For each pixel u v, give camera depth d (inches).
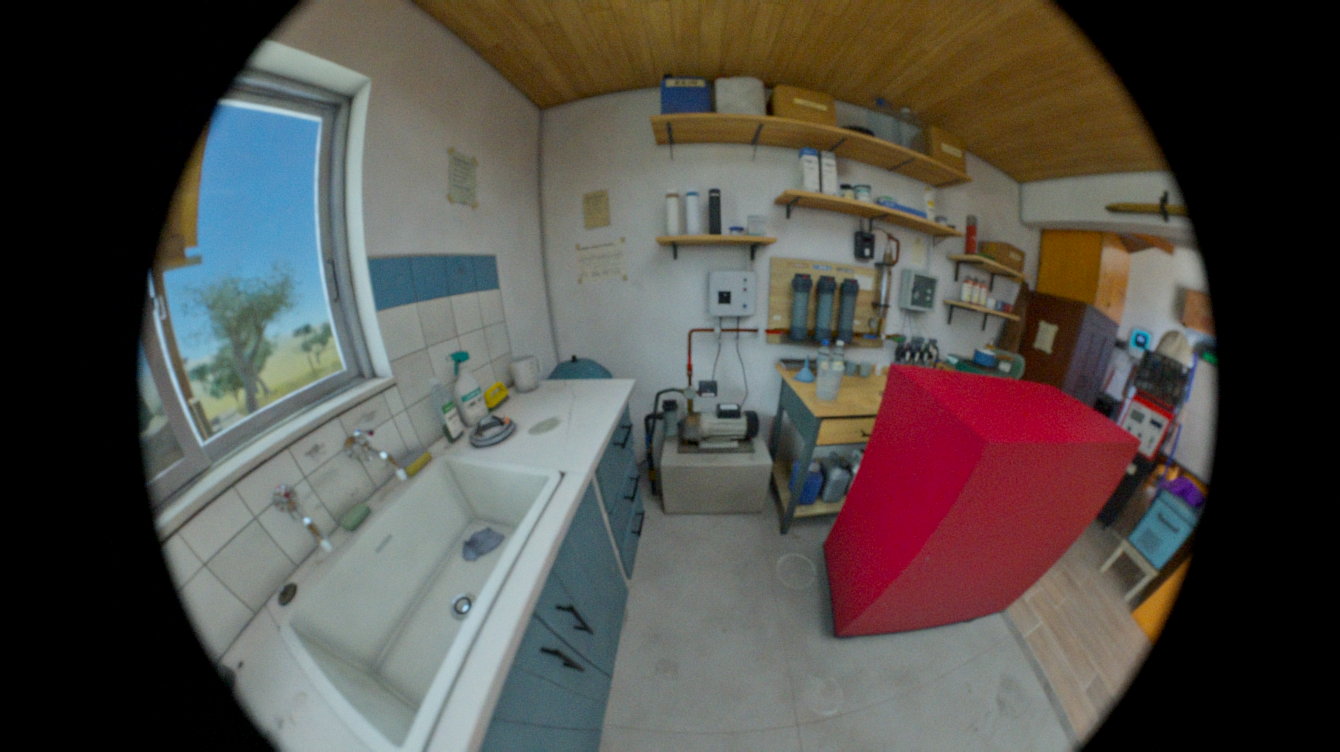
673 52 25.98
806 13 14.11
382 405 18.90
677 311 56.81
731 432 55.17
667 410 52.81
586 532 23.75
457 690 5.75
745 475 52.70
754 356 59.84
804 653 27.74
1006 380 21.14
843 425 39.04
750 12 16.02
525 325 48.43
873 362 58.14
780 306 54.27
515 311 44.73
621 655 29.66
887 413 27.24
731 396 64.19
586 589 21.84
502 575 12.61
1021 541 12.55
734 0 14.13
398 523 15.91
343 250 13.91
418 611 14.10
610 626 26.75
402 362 21.63
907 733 11.05
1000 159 26.06
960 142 25.50
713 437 55.83
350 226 13.40
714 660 28.88
